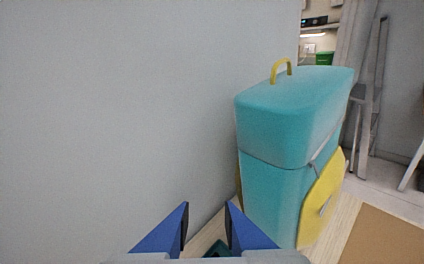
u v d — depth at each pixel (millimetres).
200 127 398
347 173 1717
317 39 1785
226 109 445
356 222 455
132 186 318
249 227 108
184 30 309
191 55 333
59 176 238
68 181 247
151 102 302
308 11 1737
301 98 256
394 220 447
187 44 321
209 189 484
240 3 385
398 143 1685
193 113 373
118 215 314
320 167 354
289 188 290
